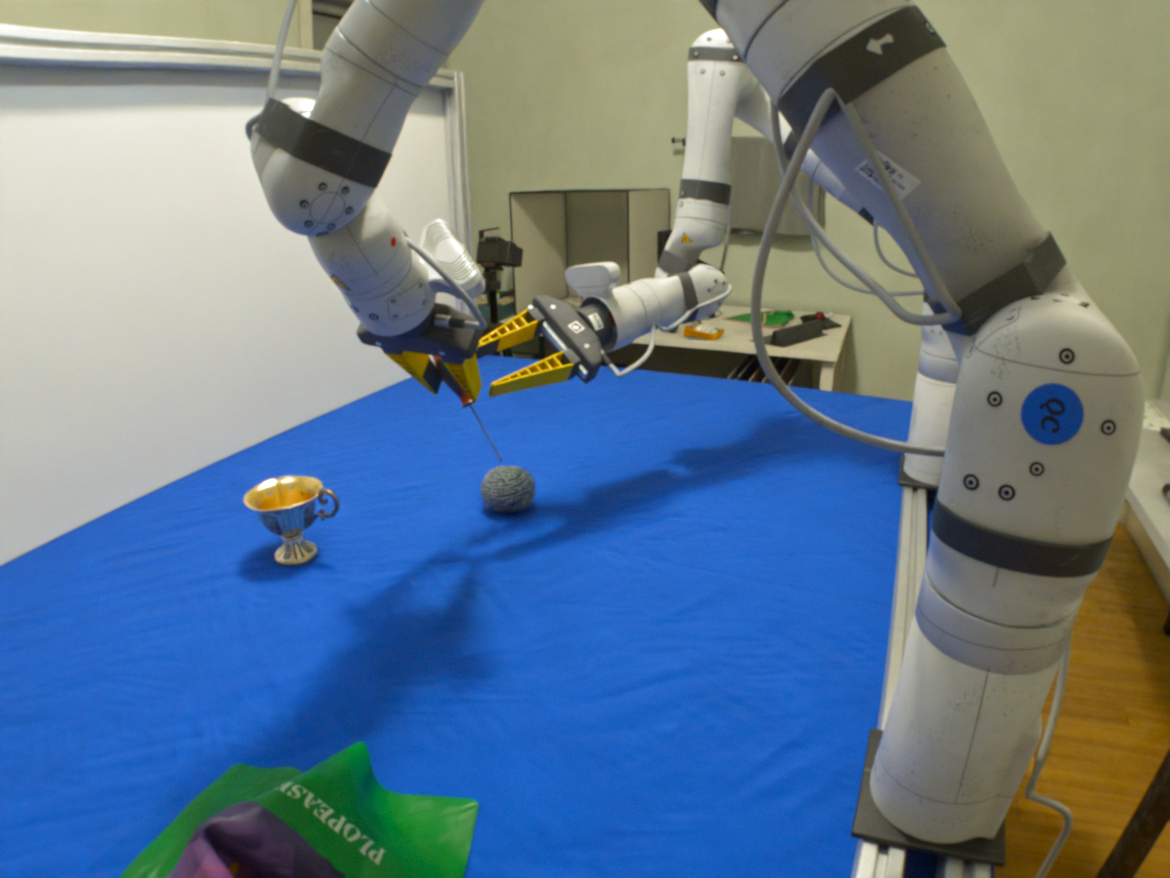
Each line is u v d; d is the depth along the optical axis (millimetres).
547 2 2785
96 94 776
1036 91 2136
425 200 1488
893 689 519
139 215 886
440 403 1353
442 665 616
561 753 514
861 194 336
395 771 494
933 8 2184
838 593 706
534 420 1244
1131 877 909
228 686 578
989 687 325
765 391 1381
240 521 888
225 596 717
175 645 630
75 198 787
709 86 840
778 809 452
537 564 782
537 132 3033
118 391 906
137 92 833
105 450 898
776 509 894
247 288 1098
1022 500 289
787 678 586
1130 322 2266
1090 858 1153
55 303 792
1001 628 312
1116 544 2358
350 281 509
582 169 3013
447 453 1105
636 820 451
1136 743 1424
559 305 825
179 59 845
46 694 542
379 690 582
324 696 573
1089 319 256
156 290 939
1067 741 1478
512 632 663
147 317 933
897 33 271
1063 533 284
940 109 285
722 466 1031
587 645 642
